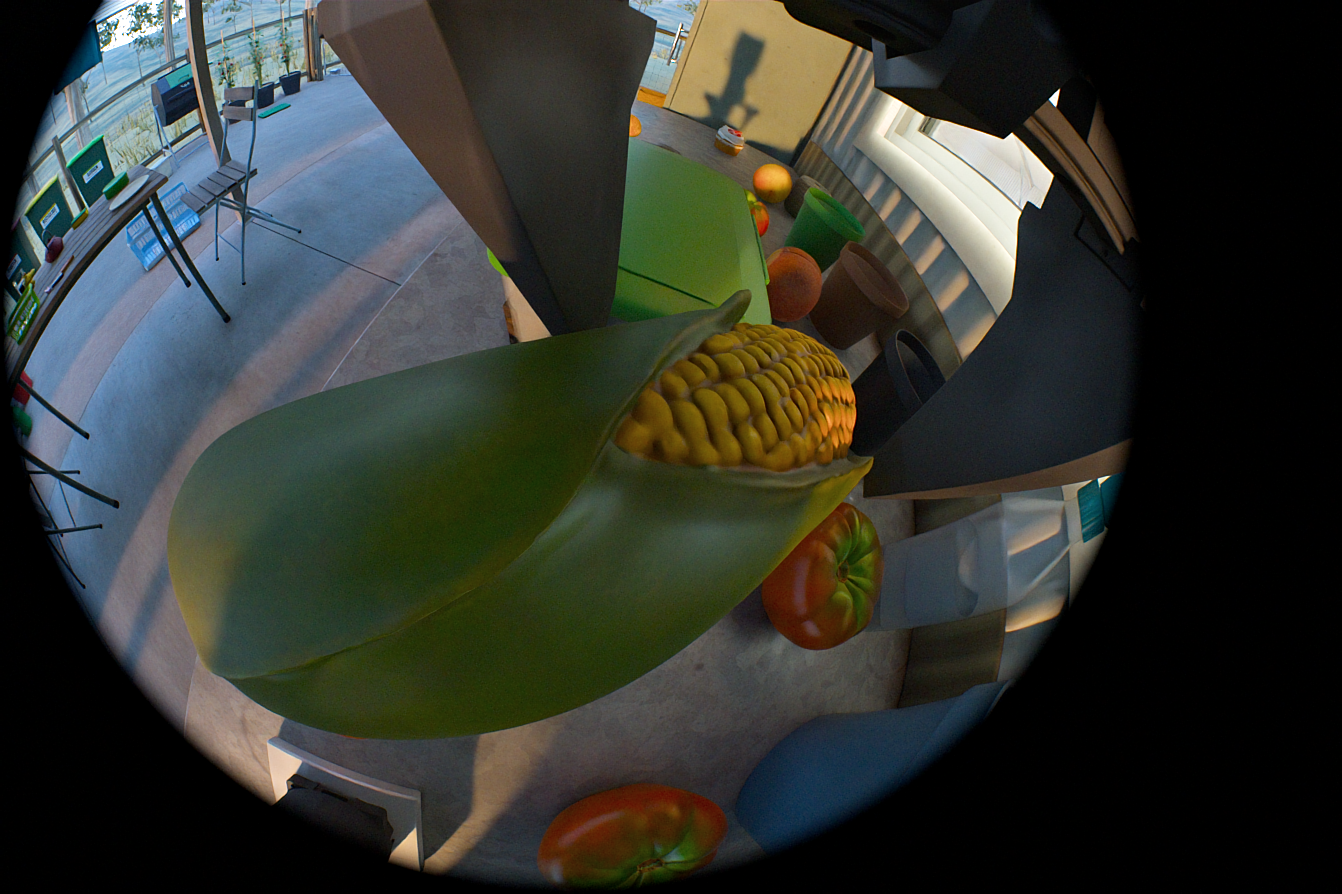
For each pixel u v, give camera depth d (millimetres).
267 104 2537
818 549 123
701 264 168
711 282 161
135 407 582
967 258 219
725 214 214
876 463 58
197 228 1233
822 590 106
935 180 276
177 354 809
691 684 110
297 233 1383
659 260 162
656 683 110
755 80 688
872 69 437
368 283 1297
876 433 200
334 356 1063
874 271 297
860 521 130
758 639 128
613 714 96
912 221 334
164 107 1081
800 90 655
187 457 624
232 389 847
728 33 618
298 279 1220
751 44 618
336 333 1120
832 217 321
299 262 1277
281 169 1721
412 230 1548
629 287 147
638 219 181
